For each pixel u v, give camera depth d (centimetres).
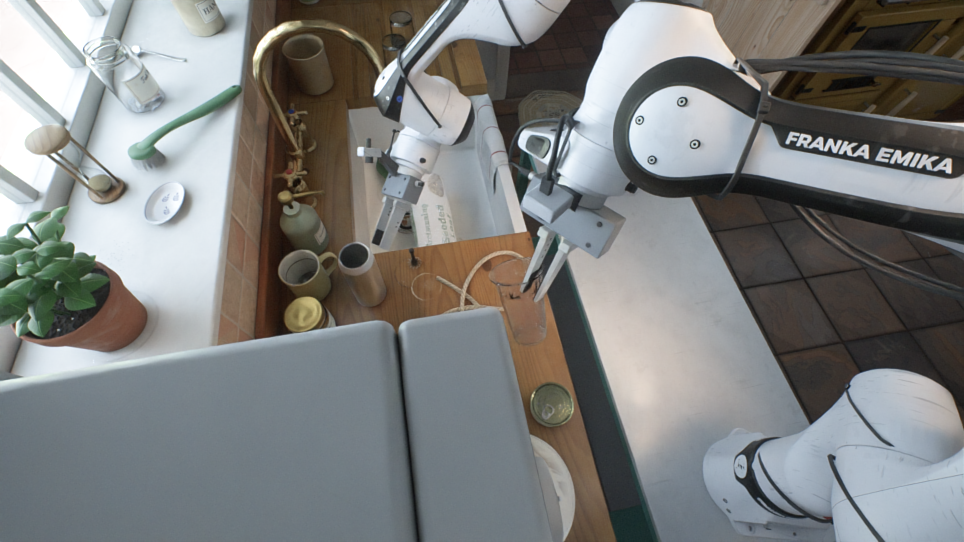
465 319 12.1
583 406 136.0
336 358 11.3
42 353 60.6
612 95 40.3
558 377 86.0
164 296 65.1
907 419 50.7
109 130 80.8
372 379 11.1
